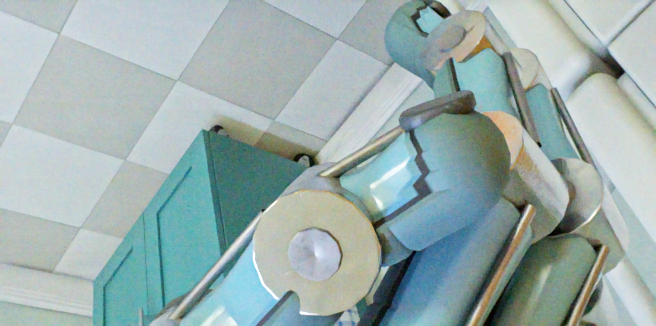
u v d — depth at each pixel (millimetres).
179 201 1799
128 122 1858
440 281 108
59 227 2066
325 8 1755
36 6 1573
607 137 560
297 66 1860
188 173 1806
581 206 126
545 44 642
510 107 125
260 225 97
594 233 126
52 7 1583
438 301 107
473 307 108
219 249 1527
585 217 125
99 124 1840
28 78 1695
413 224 94
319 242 95
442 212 94
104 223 2098
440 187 92
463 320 108
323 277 96
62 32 1632
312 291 97
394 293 109
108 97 1788
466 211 94
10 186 1915
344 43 1844
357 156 101
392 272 112
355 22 1806
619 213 134
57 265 2177
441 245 110
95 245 2155
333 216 95
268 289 99
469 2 1751
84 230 2098
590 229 125
